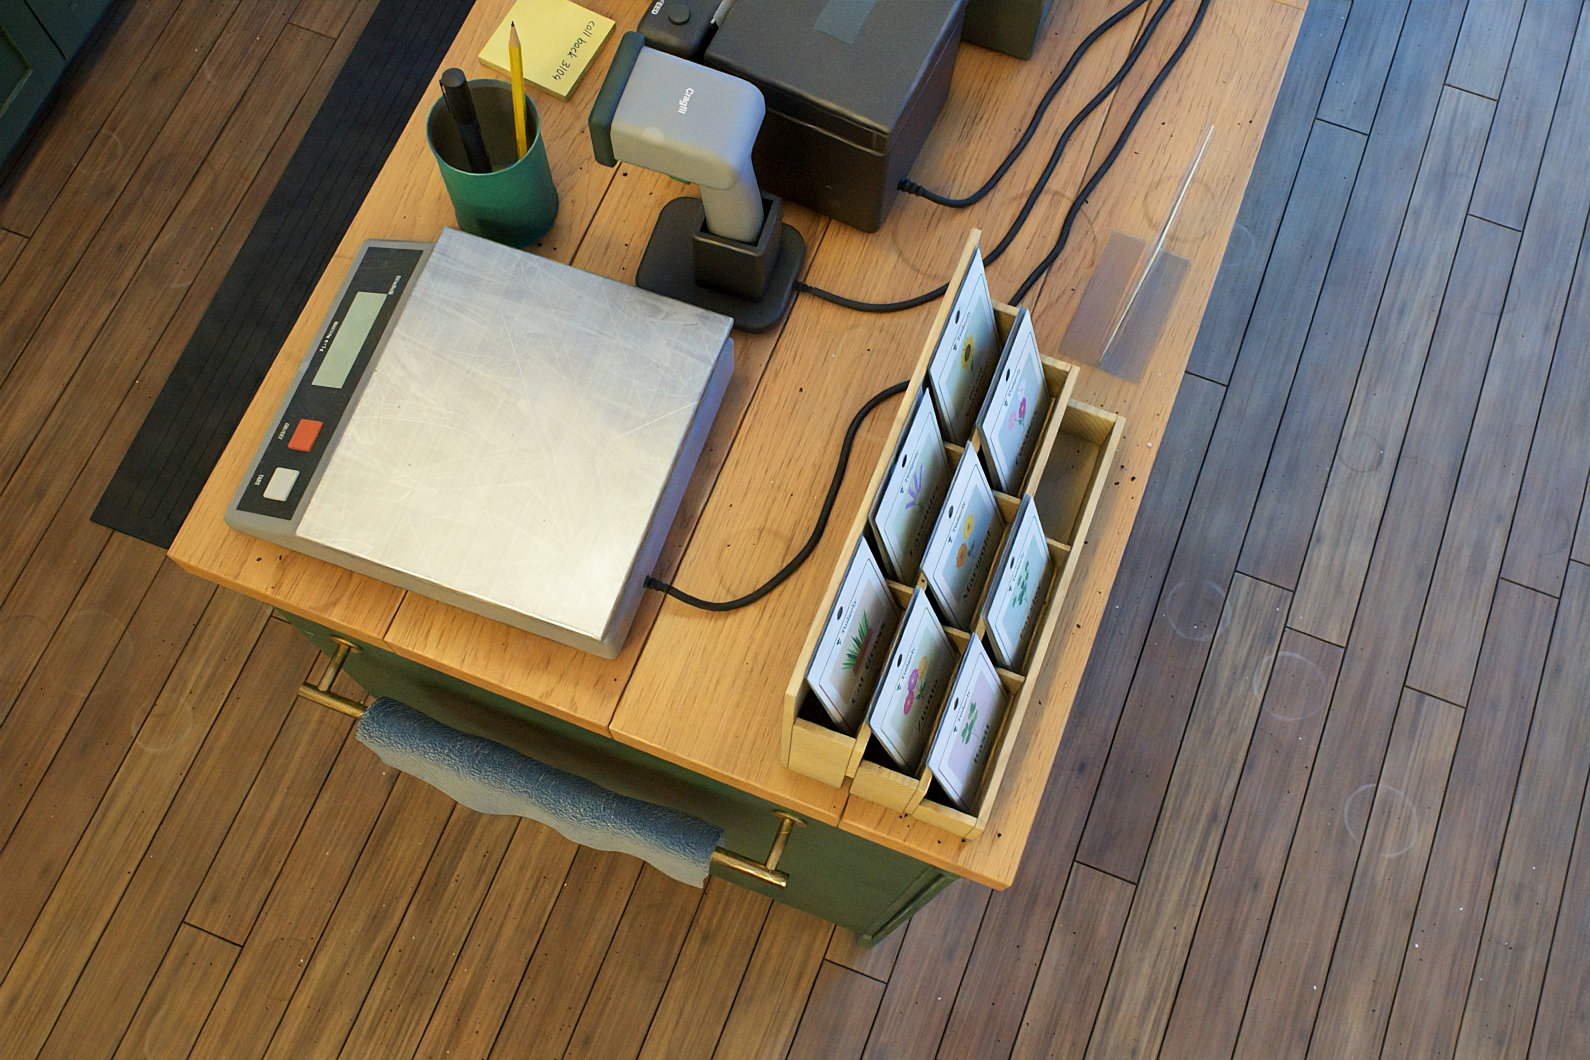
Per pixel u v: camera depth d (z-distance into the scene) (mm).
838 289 1057
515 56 939
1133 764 1878
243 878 1818
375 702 1091
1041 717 959
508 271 975
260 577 982
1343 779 1875
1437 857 1845
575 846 1836
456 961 1794
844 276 1061
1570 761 1886
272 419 994
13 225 2107
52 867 1819
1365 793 1870
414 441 935
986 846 932
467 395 946
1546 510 1996
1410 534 1983
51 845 1828
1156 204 1083
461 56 1117
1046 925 1812
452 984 1781
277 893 1813
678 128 874
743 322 1033
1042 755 951
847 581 771
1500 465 2016
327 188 2127
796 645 972
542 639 971
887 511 796
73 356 2042
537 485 927
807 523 1000
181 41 2211
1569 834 1856
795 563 984
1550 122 2196
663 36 970
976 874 932
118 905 1810
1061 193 1085
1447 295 2100
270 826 1839
